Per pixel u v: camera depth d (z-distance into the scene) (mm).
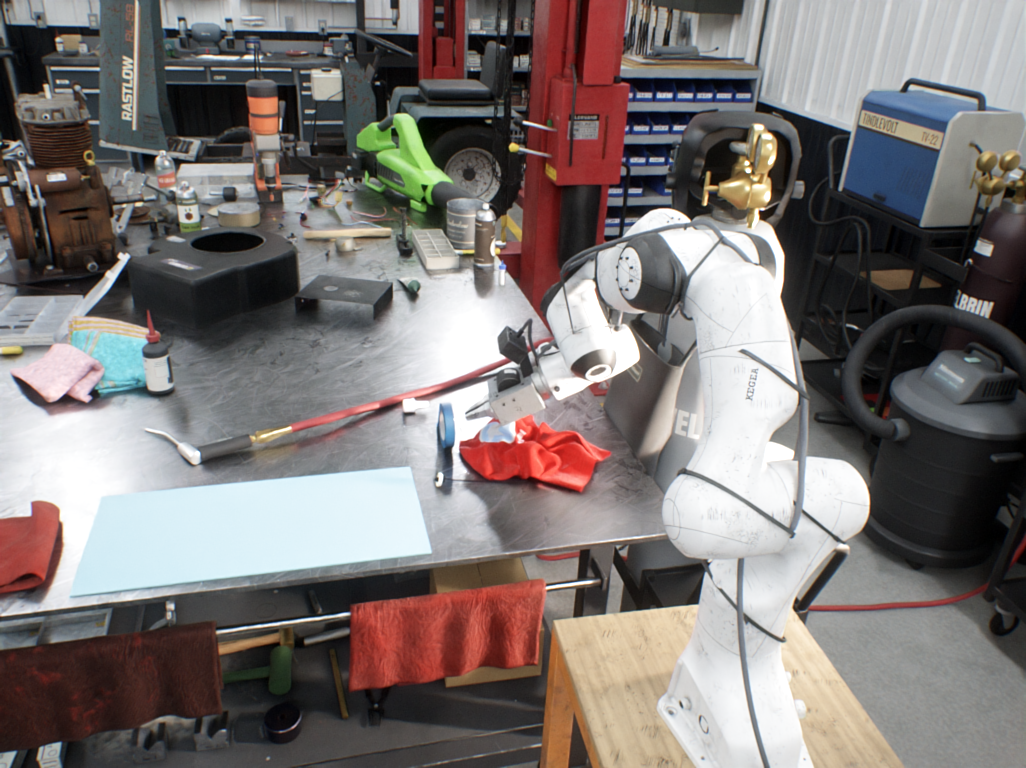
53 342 1962
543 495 1501
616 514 1459
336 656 1943
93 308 2169
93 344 1829
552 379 1543
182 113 7402
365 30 7110
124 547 1323
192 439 1622
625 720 1129
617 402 1766
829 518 969
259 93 2874
